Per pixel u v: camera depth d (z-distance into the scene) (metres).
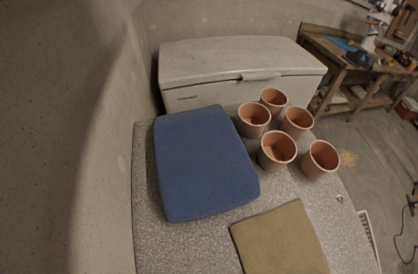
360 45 1.210
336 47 1.074
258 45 1.027
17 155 0.102
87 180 0.223
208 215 0.337
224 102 0.977
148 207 0.371
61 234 0.136
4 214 0.074
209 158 0.376
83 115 0.241
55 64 0.168
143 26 0.932
